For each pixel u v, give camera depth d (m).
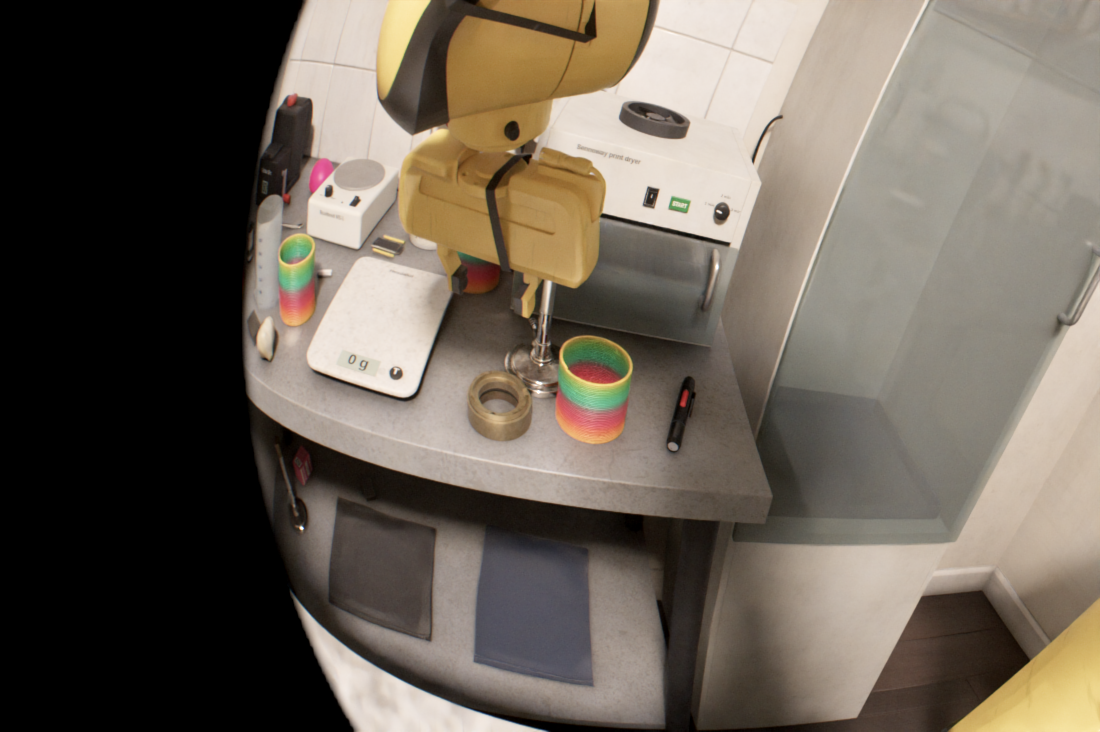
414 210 0.273
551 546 0.808
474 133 0.254
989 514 1.660
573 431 0.446
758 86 0.846
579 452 0.439
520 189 0.307
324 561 0.321
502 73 0.188
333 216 0.318
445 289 0.440
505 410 0.412
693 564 0.567
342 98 0.366
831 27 0.792
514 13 0.175
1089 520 1.584
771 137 0.888
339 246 0.339
